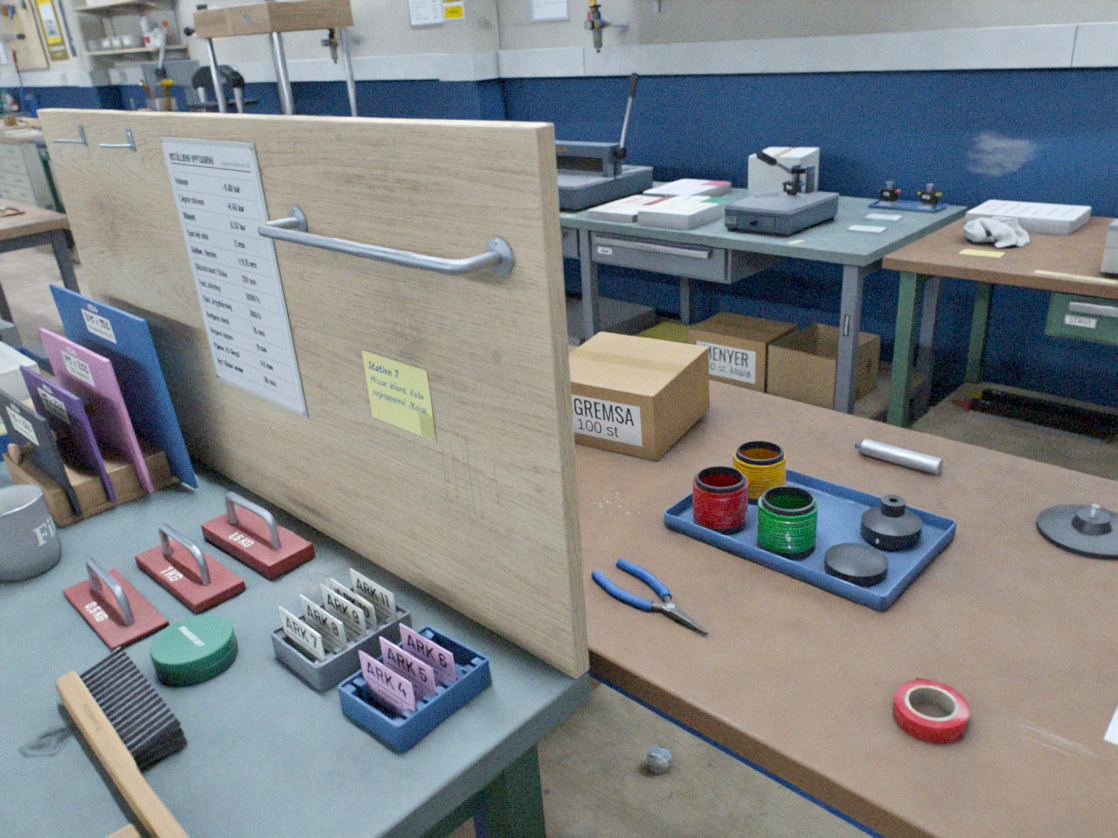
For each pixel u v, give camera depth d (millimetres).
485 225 705
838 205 3192
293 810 716
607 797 1581
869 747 788
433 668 825
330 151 819
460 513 876
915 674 869
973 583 997
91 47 7104
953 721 785
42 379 1217
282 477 1142
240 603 987
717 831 1500
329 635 877
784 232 2794
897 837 731
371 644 873
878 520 1067
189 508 1199
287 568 1034
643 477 1278
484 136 671
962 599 972
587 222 3246
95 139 1189
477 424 805
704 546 1103
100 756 761
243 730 803
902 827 723
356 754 767
